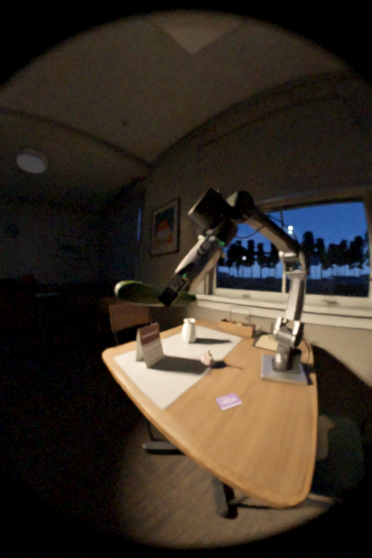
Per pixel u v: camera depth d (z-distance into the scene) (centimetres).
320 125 44.0
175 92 71.5
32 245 206.1
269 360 45.6
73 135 91.5
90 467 35.4
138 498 25.3
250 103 72.6
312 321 62.2
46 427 48.4
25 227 191.0
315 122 45.3
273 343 60.3
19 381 75.0
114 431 63.8
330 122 39.1
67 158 127.5
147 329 49.3
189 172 123.7
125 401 93.0
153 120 100.4
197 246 27.4
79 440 49.7
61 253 253.4
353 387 41.9
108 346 183.8
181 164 131.4
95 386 103.3
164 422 24.3
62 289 258.5
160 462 47.6
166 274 146.9
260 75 47.4
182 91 70.7
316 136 48.0
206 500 26.3
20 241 186.5
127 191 224.9
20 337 149.9
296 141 56.9
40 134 71.4
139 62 41.3
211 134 103.6
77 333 210.9
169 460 49.3
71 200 234.4
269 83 52.2
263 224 32.1
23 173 120.7
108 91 61.0
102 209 297.0
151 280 166.3
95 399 88.3
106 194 236.0
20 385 71.4
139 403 29.5
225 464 14.4
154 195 164.4
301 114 49.2
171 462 48.1
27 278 189.2
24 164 98.5
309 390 28.5
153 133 117.3
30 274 206.4
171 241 139.5
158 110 89.2
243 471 12.5
